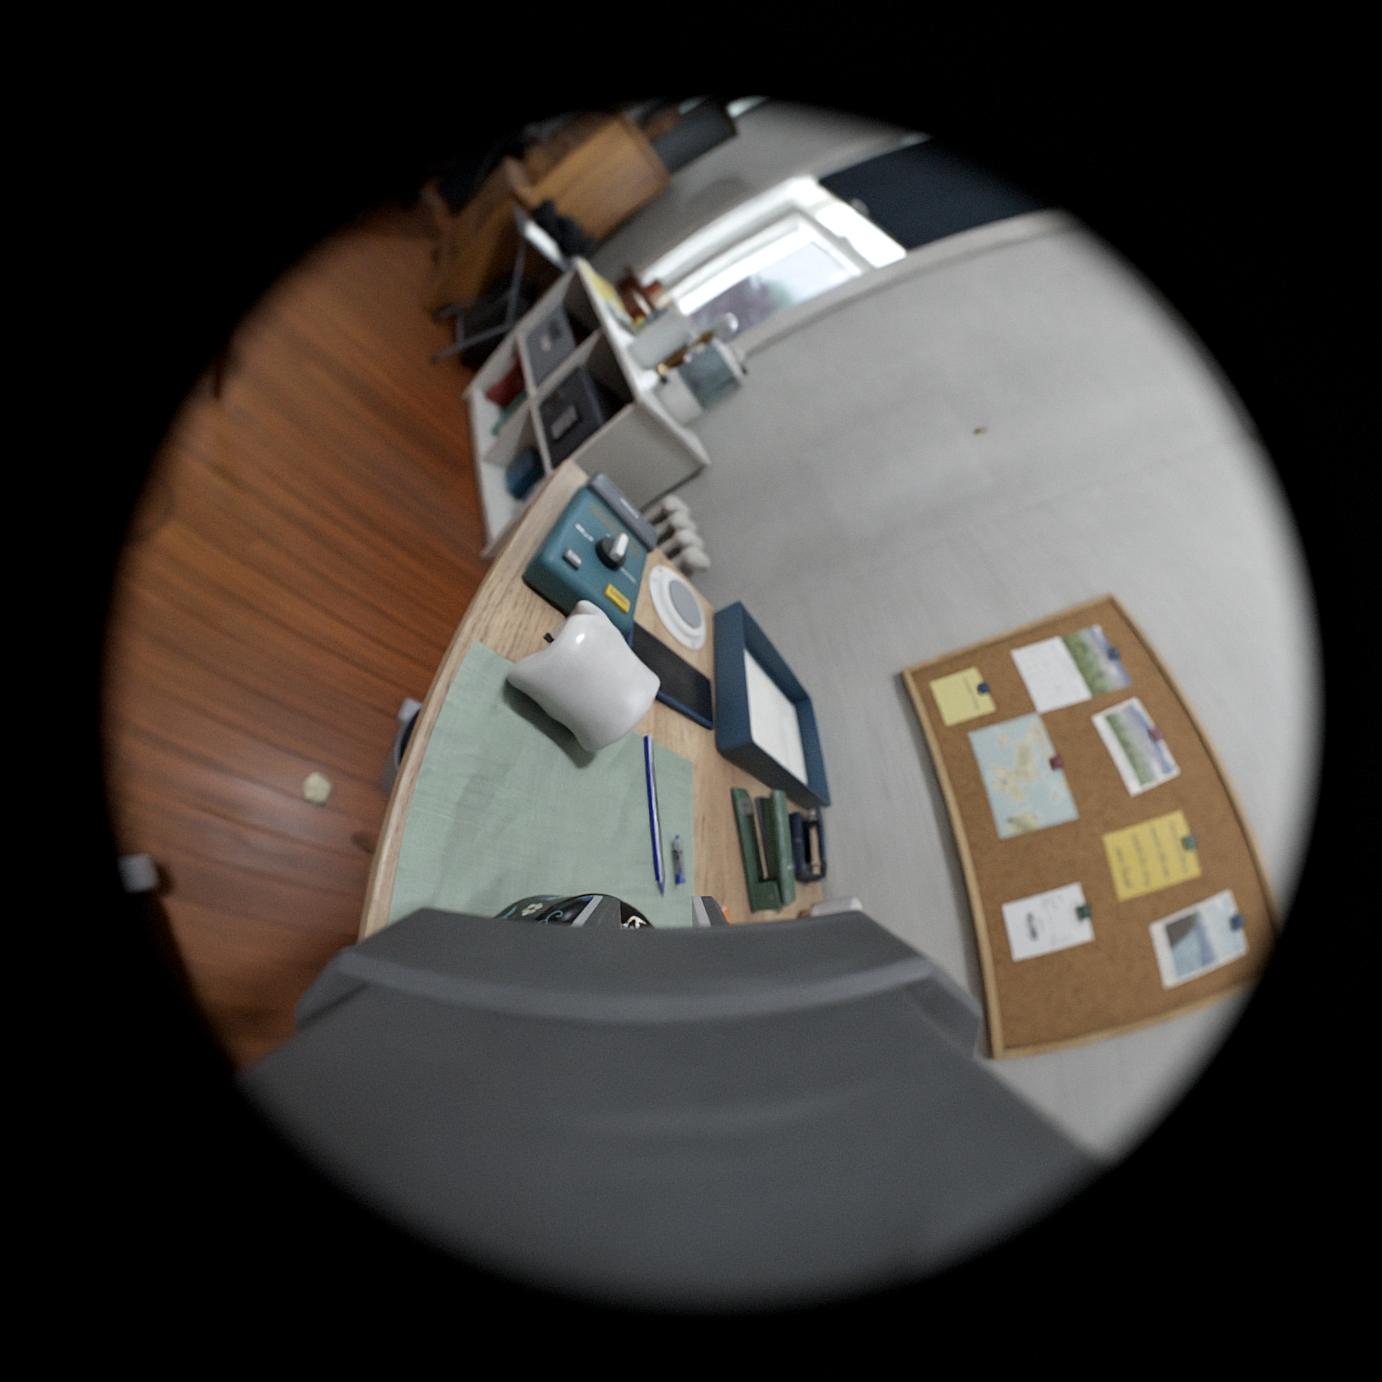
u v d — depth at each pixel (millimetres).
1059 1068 255
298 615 502
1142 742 365
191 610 295
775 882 359
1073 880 367
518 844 179
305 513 519
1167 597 393
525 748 205
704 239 857
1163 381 357
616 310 741
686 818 324
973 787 525
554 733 228
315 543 544
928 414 715
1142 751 361
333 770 518
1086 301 389
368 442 674
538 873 182
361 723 596
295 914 367
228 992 210
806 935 53
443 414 936
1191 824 273
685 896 284
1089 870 358
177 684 268
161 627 242
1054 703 485
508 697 205
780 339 838
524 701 215
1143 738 366
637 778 286
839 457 849
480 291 918
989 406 634
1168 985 209
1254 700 243
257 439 386
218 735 329
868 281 655
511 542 241
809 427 867
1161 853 292
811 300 747
